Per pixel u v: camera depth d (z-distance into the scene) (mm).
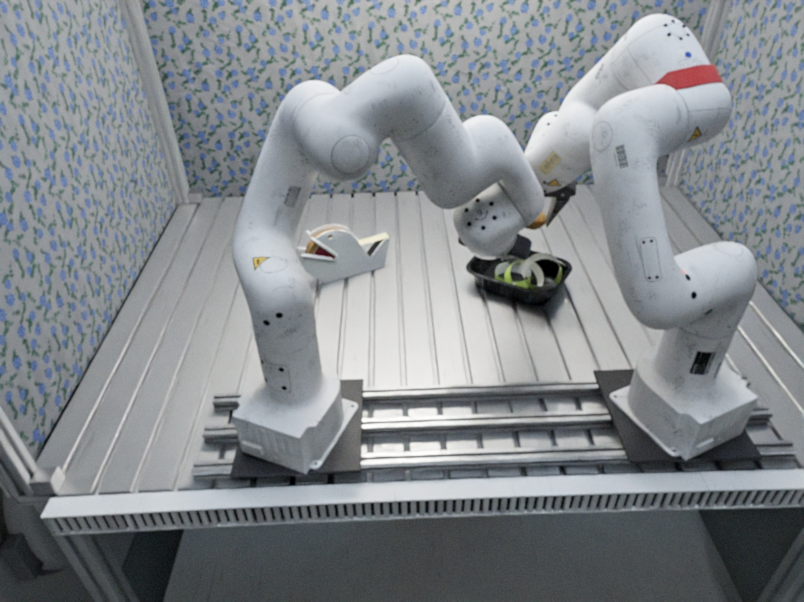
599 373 972
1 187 847
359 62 1351
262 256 748
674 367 821
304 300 738
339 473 836
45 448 914
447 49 1340
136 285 1241
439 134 677
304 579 1355
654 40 712
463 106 1417
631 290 710
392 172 1511
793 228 1101
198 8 1278
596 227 1380
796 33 1082
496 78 1381
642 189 664
